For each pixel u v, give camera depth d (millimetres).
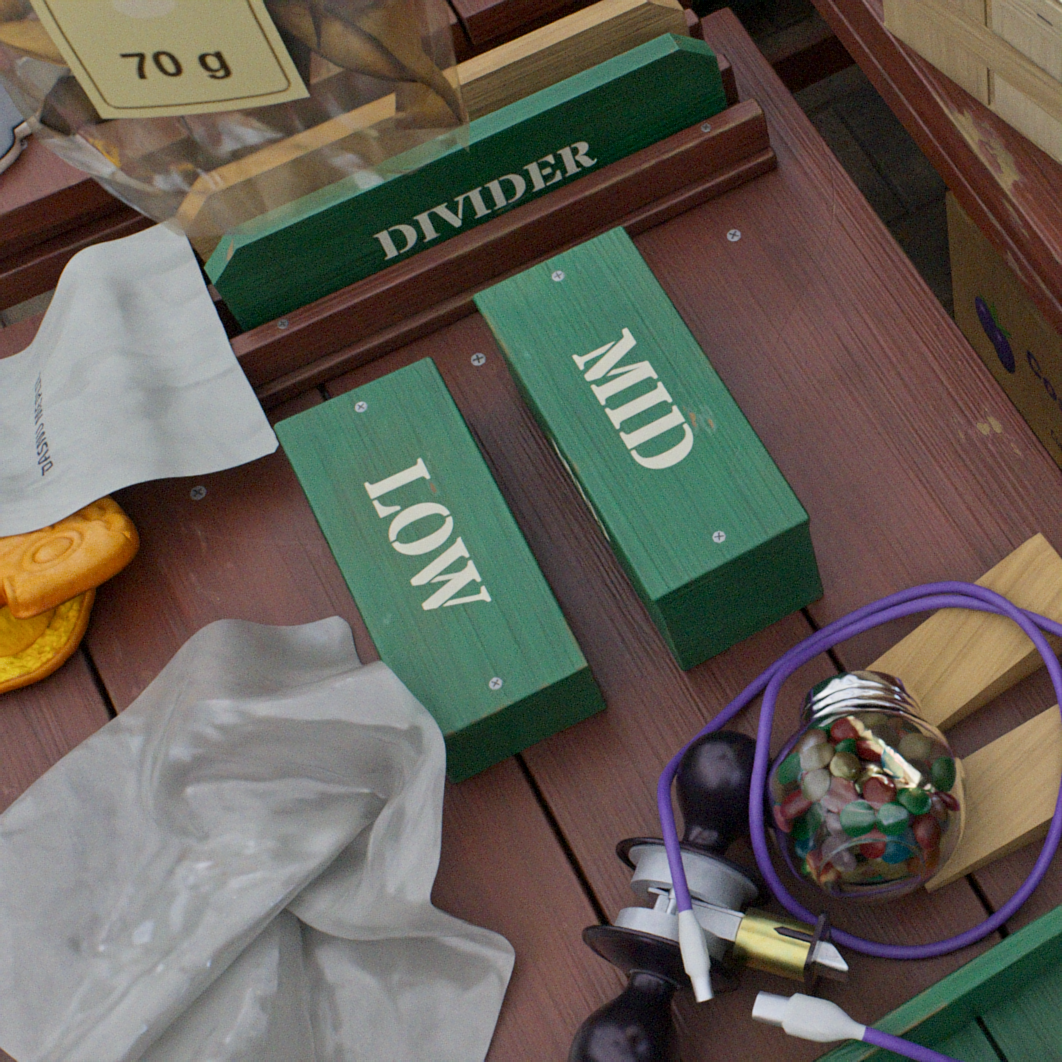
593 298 899
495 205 974
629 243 912
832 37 1786
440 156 930
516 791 874
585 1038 764
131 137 996
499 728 855
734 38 1072
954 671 878
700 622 869
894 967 834
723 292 996
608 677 898
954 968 833
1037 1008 816
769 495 849
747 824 827
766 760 816
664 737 884
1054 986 820
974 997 786
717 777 811
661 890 819
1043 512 933
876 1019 824
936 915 844
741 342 981
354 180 924
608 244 912
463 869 858
